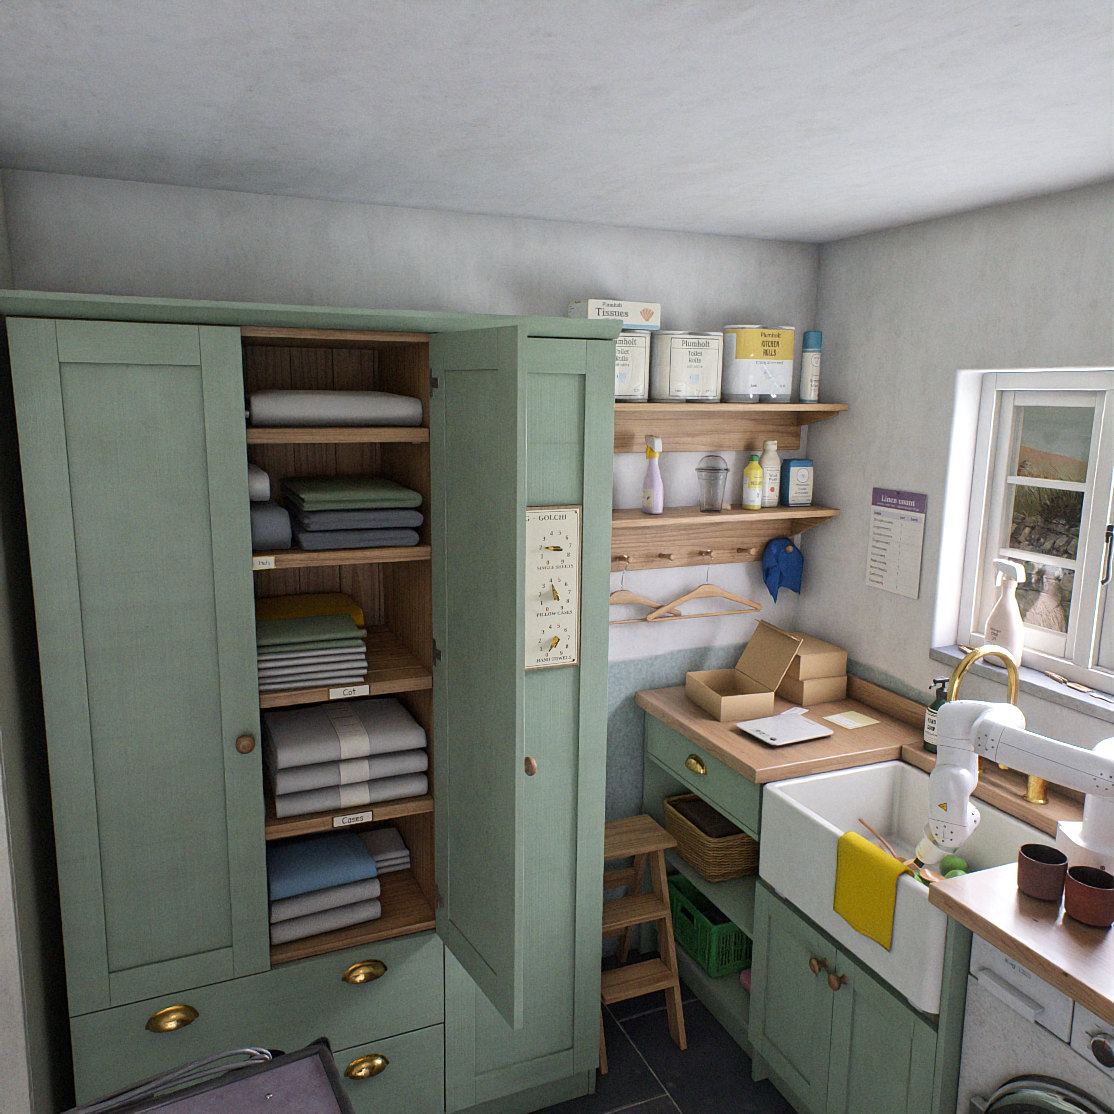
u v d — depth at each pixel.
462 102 1.504
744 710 2.667
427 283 2.453
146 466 1.770
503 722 1.777
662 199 2.249
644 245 2.677
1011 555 2.460
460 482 1.859
